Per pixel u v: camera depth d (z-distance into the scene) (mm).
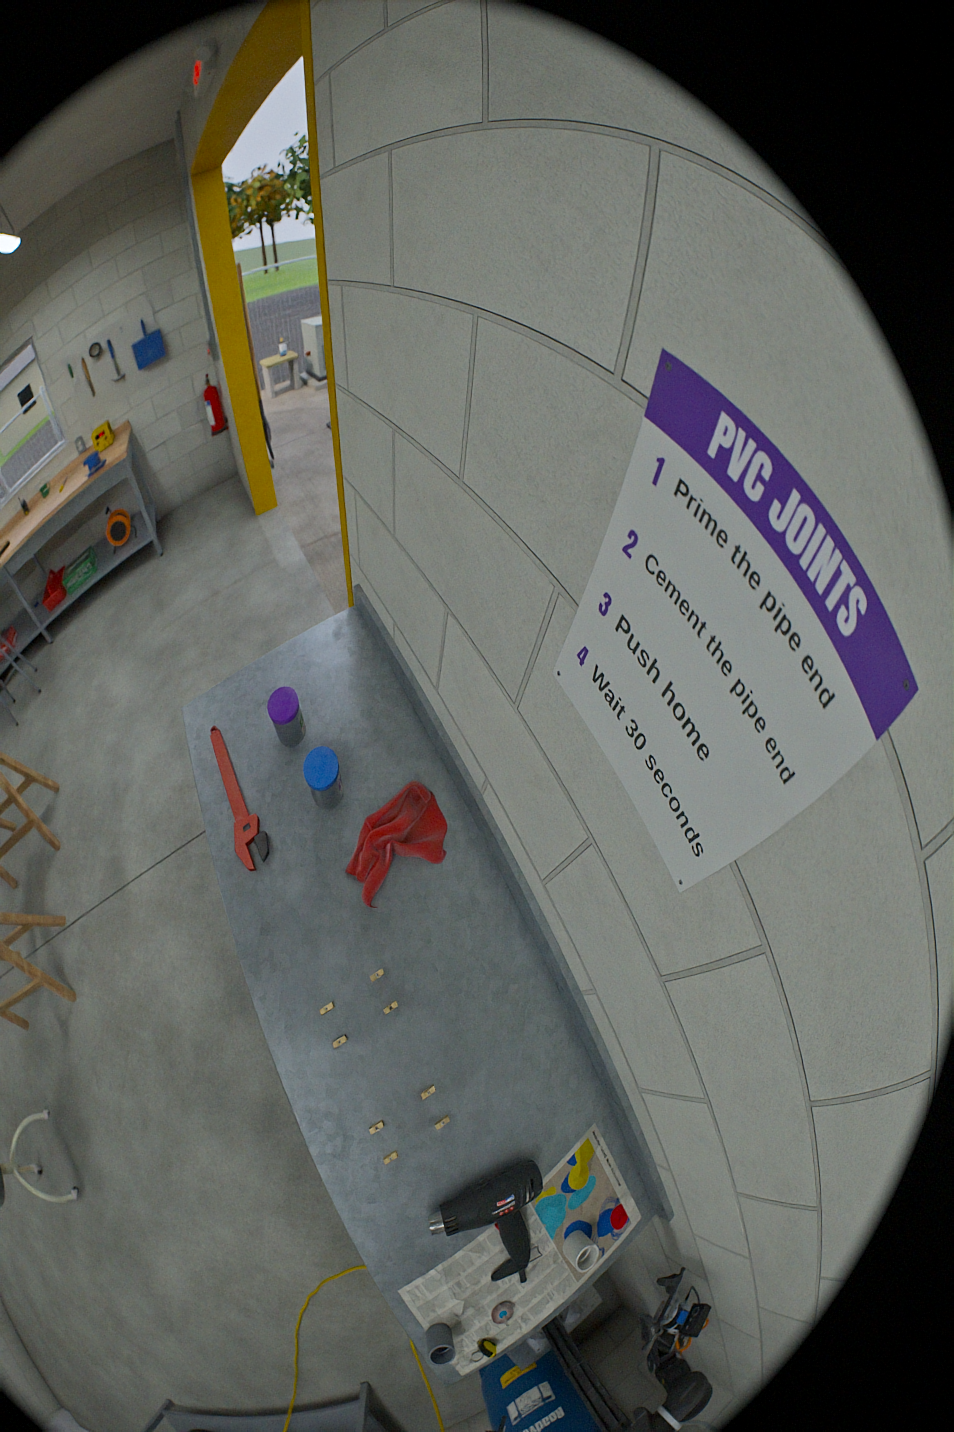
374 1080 640
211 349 1831
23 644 2266
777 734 178
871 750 87
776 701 173
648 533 245
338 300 489
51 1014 1385
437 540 585
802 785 160
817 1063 132
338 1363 787
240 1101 1324
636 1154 501
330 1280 1000
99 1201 1015
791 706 159
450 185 189
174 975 1527
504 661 545
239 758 912
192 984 1516
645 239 97
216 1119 1285
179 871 1722
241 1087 1349
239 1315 875
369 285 401
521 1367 505
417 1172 565
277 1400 632
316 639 1050
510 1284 441
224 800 870
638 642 302
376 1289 982
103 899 1656
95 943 1563
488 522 450
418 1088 631
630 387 193
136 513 2797
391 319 408
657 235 87
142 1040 1397
